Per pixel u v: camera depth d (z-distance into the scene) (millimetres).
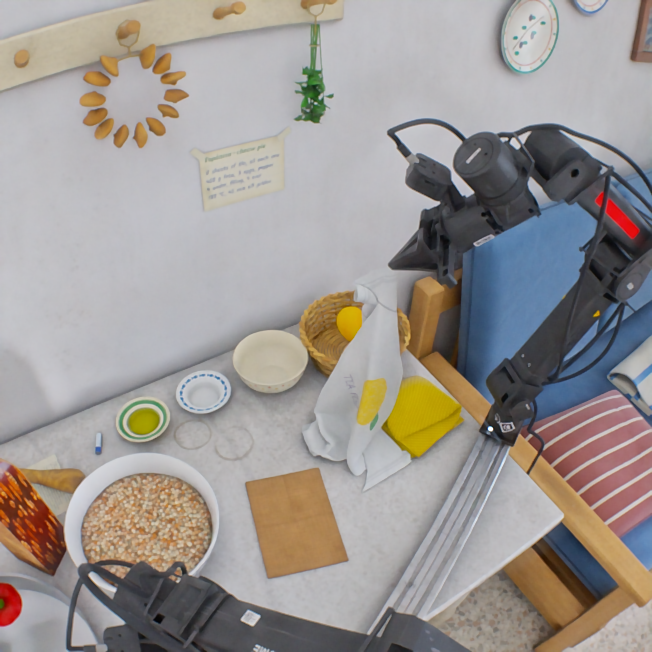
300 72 808
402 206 1128
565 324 756
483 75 1006
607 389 1526
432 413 965
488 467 875
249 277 1029
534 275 1252
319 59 809
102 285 862
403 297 1330
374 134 968
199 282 972
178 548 742
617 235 636
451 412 954
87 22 573
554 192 546
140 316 946
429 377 1063
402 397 966
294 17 722
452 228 609
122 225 816
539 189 1364
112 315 910
